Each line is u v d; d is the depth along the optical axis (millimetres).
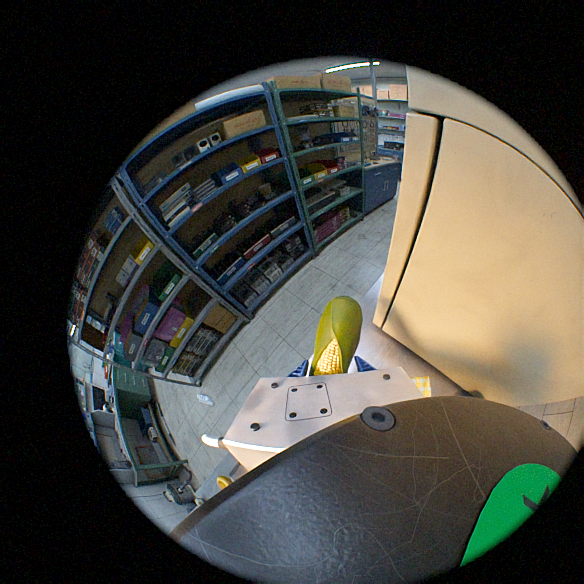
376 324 425
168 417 1117
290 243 1468
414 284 218
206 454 970
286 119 433
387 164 1466
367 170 1359
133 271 452
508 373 173
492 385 230
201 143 248
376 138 1359
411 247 180
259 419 82
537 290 74
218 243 808
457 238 119
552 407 98
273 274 1466
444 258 149
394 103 917
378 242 1784
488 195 62
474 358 228
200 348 1197
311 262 1736
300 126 728
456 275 153
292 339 1393
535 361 111
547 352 87
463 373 290
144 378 1132
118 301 346
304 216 1276
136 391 845
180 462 780
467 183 68
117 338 815
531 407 171
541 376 106
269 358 1343
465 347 230
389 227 1900
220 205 894
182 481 671
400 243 177
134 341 521
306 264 1731
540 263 58
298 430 76
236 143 531
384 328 410
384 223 1945
